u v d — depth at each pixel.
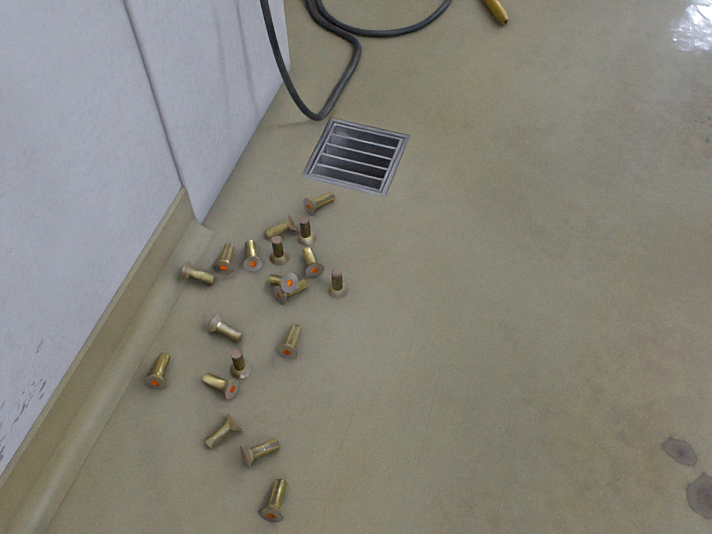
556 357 1.094
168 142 1.086
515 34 1.501
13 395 0.891
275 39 1.172
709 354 1.092
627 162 1.304
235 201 1.274
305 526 0.965
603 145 1.327
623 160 1.306
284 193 1.282
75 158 0.885
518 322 1.128
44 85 0.801
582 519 0.964
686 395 1.057
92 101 0.888
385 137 1.357
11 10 0.730
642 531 0.954
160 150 1.071
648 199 1.256
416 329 1.125
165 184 1.111
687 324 1.121
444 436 1.029
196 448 1.028
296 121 1.378
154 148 1.053
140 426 1.048
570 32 1.500
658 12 1.527
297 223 1.244
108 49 0.892
